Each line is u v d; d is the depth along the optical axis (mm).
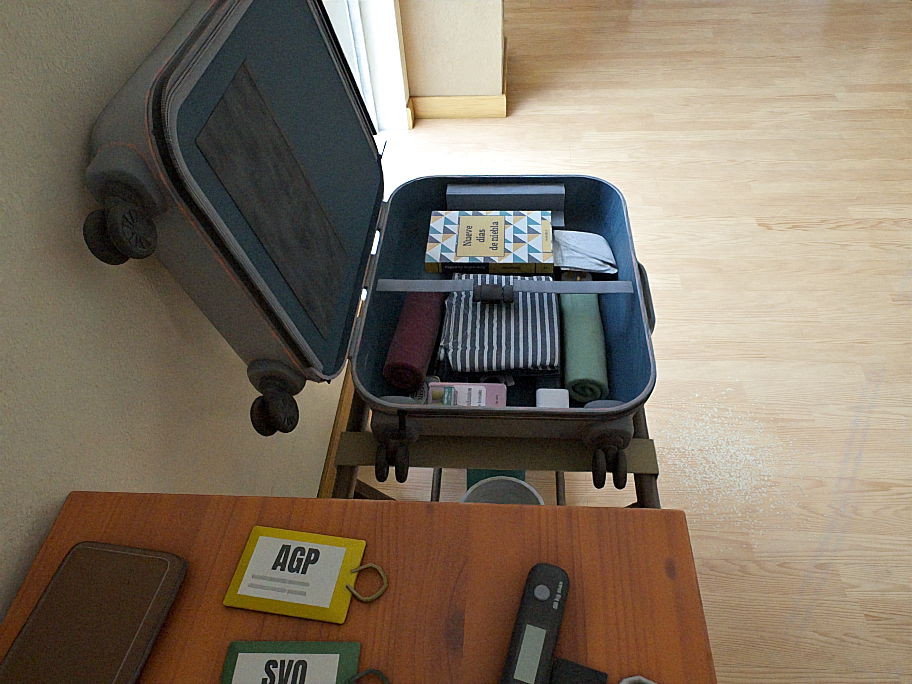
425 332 904
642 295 878
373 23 2123
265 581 472
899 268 1786
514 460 834
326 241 820
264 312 656
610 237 1063
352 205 925
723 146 2232
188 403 771
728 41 2771
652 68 2639
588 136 2315
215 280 634
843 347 1606
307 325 741
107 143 554
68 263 558
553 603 431
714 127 2316
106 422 614
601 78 2602
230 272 617
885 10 2903
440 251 1002
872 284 1749
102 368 607
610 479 1388
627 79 2586
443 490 1389
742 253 1857
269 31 752
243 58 685
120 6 628
